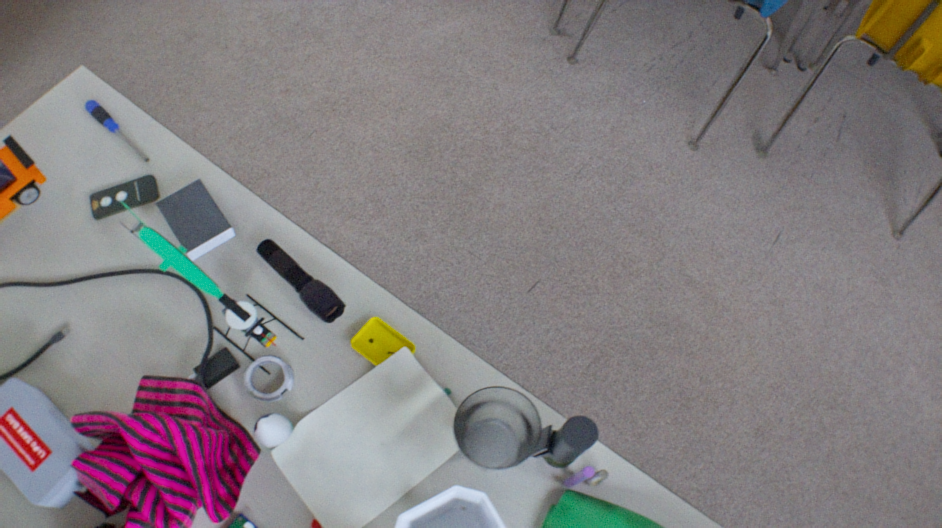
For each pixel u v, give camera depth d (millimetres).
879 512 1456
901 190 1867
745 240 1773
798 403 1575
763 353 1631
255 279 865
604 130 1920
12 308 835
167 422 679
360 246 1734
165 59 2007
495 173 1843
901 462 1510
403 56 2024
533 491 757
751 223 1797
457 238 1751
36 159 942
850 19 1781
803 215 1815
